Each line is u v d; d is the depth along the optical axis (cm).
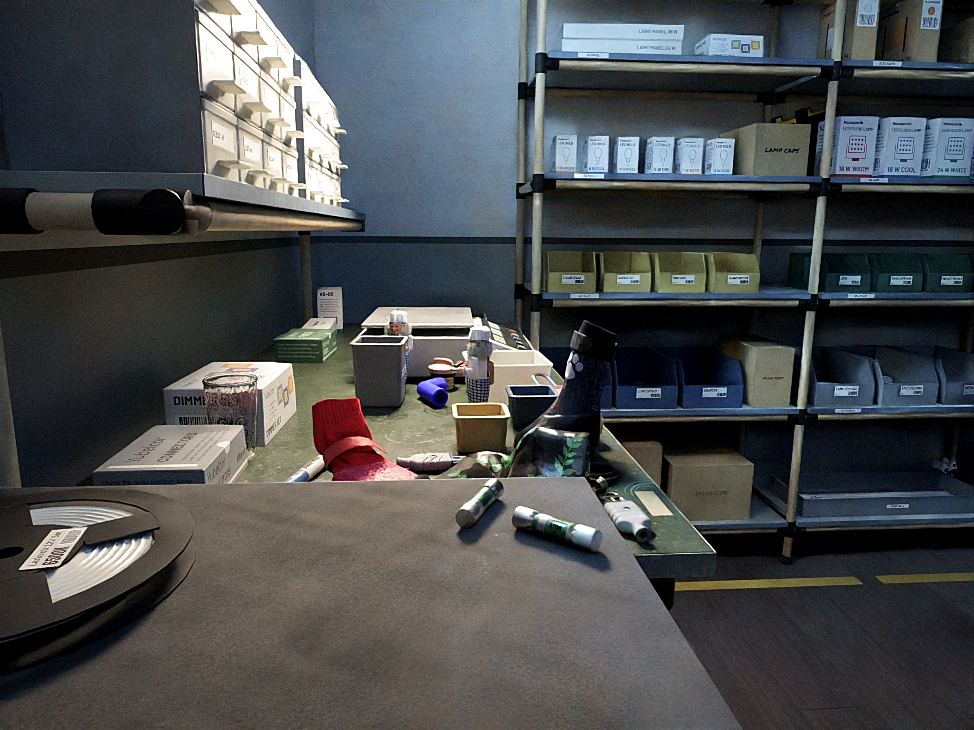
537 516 39.0
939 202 259.4
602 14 237.1
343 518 41.4
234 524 40.4
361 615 31.0
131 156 58.4
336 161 129.8
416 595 32.7
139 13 56.4
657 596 32.8
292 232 193.1
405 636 29.4
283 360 136.7
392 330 113.8
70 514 38.7
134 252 90.0
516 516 39.5
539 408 91.9
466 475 70.3
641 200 250.4
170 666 27.3
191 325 111.2
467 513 39.7
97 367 79.8
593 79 223.6
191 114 58.2
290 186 93.4
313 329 149.1
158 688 26.0
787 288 235.9
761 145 208.5
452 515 42.0
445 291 251.0
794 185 208.8
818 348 255.0
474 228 247.6
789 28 242.9
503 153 243.4
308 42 220.8
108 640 29.0
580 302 210.4
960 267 225.0
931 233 261.5
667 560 57.2
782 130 208.3
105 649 28.3
